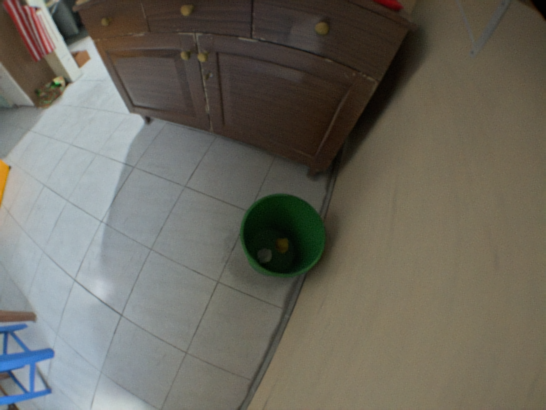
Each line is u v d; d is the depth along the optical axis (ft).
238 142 3.392
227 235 2.923
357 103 1.587
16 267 2.626
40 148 3.473
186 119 2.849
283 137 2.490
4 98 3.387
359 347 0.870
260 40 1.383
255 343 2.509
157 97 2.549
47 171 3.257
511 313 0.213
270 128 2.432
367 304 0.996
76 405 1.992
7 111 4.337
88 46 5.211
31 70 2.980
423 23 0.821
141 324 2.529
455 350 0.354
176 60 1.843
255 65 1.668
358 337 0.925
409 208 0.920
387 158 1.373
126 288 2.666
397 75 1.423
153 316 2.572
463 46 0.433
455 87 0.583
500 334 0.223
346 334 1.055
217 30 1.374
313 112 1.937
